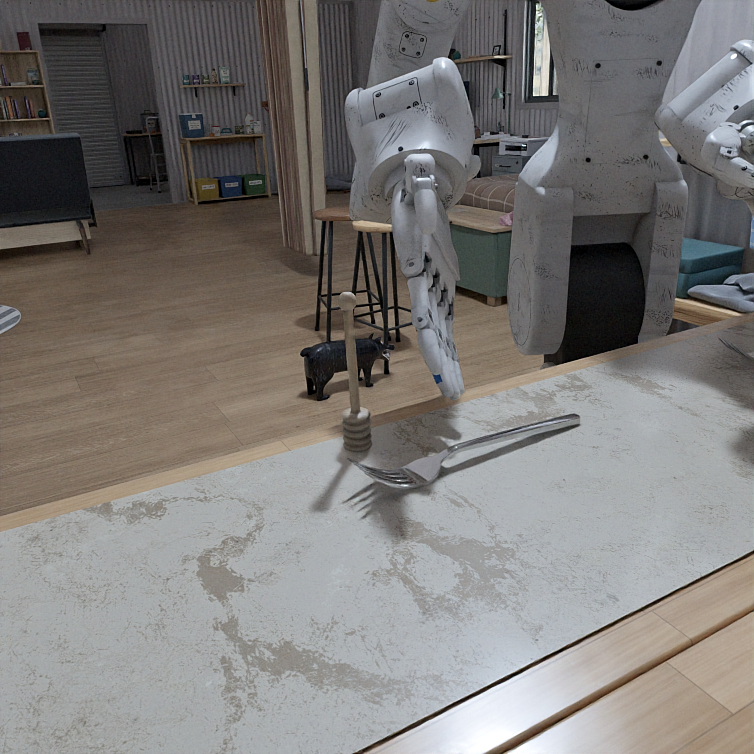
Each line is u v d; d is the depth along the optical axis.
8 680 0.299
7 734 0.273
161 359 3.419
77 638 0.321
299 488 0.438
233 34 8.844
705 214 2.667
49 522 0.413
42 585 0.358
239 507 0.420
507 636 0.311
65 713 0.281
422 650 0.305
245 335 3.721
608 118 0.852
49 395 3.040
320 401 2.856
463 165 0.549
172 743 0.265
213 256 5.738
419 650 0.305
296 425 2.652
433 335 0.454
